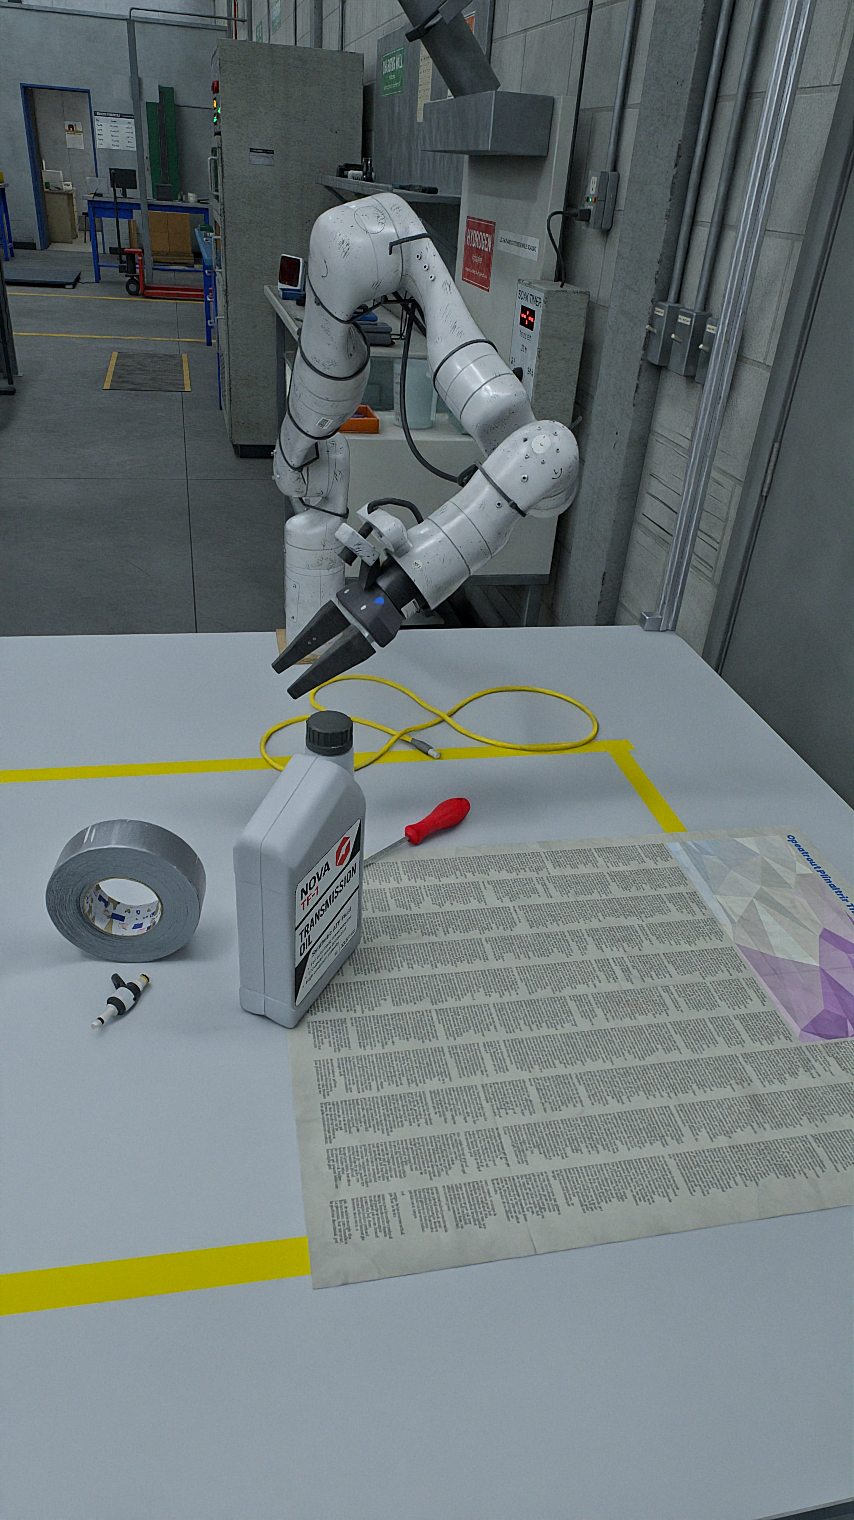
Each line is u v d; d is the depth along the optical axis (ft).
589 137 7.619
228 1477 1.884
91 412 20.011
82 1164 2.439
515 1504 1.879
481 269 9.447
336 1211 2.376
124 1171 2.431
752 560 5.772
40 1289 2.167
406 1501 1.871
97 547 13.354
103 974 3.002
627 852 3.740
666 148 6.132
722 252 5.874
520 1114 2.660
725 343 4.808
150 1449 1.916
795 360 5.219
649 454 6.958
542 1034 2.914
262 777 4.017
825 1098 2.781
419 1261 2.282
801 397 5.220
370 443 7.542
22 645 4.906
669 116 6.072
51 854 3.488
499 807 3.949
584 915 3.401
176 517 14.676
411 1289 2.226
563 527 8.647
